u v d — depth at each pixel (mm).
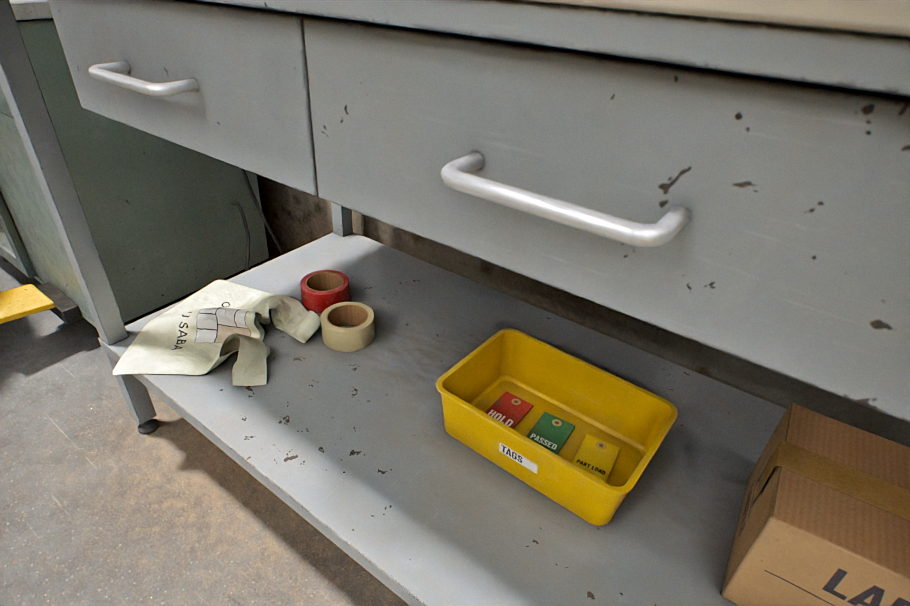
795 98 214
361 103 357
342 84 360
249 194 1497
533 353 918
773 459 651
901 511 575
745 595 631
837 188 218
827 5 180
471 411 767
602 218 246
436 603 633
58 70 1034
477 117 307
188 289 1450
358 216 1472
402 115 340
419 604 638
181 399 899
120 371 949
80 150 1116
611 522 734
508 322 1125
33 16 966
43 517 978
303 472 784
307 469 789
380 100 346
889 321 227
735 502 768
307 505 738
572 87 266
